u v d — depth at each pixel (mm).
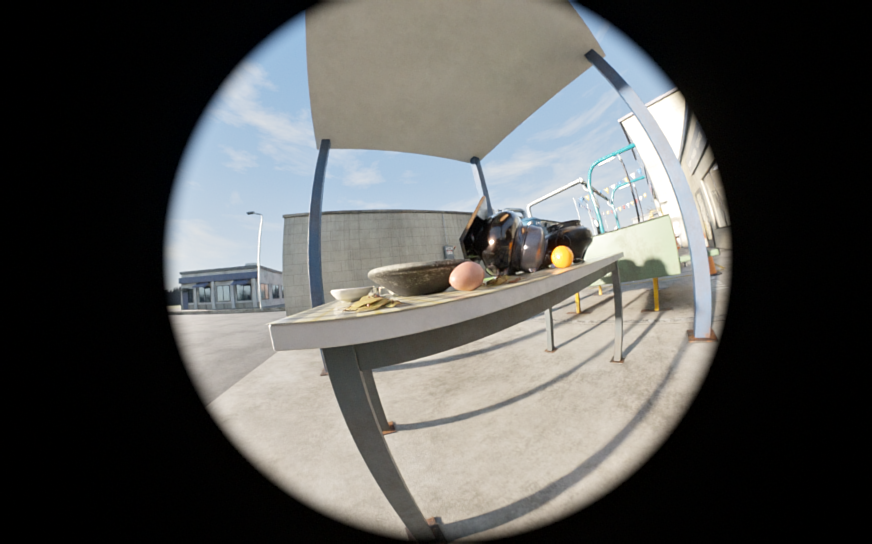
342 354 214
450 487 333
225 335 2000
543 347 1452
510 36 797
